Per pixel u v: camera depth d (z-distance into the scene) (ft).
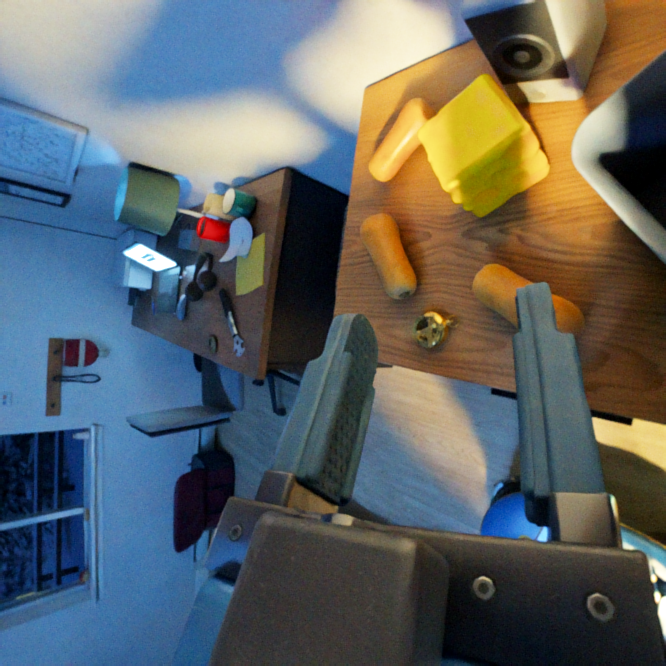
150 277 6.092
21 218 5.585
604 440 3.173
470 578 0.180
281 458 0.344
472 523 4.107
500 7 0.832
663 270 0.933
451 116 1.130
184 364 8.372
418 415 4.798
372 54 1.663
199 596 0.245
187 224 4.982
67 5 1.436
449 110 1.137
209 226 3.720
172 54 1.777
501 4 0.823
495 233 1.331
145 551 8.082
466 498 4.196
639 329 0.975
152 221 3.552
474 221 1.398
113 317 7.033
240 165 3.364
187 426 4.954
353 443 0.407
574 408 0.243
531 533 2.844
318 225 3.655
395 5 1.342
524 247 1.247
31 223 5.710
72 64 1.879
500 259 1.315
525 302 0.332
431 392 4.675
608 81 1.034
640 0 0.957
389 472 5.085
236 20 1.511
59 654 6.755
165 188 3.488
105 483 7.260
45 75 1.989
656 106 0.692
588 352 1.079
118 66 1.894
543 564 0.168
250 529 0.268
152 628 8.381
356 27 1.494
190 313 4.654
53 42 1.689
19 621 6.241
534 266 1.219
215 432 9.218
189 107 2.336
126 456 7.558
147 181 3.366
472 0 0.871
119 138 2.888
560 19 0.810
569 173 1.131
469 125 1.081
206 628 0.224
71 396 6.601
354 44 1.607
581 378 0.256
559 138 1.153
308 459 0.331
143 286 6.024
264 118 2.431
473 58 1.403
